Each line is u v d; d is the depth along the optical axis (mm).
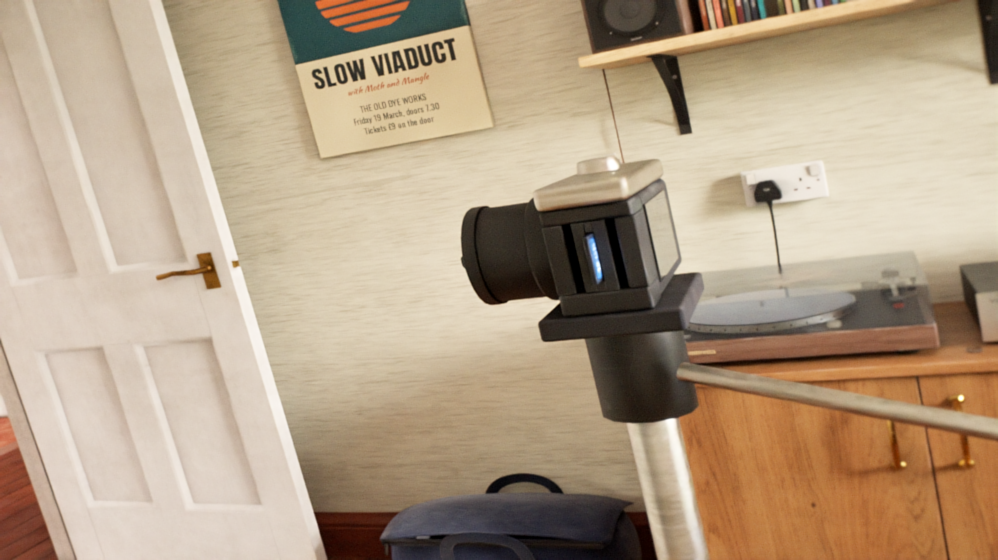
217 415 2426
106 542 2732
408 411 2400
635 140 2011
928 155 1810
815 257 1935
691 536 456
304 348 2470
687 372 420
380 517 2508
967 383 1480
